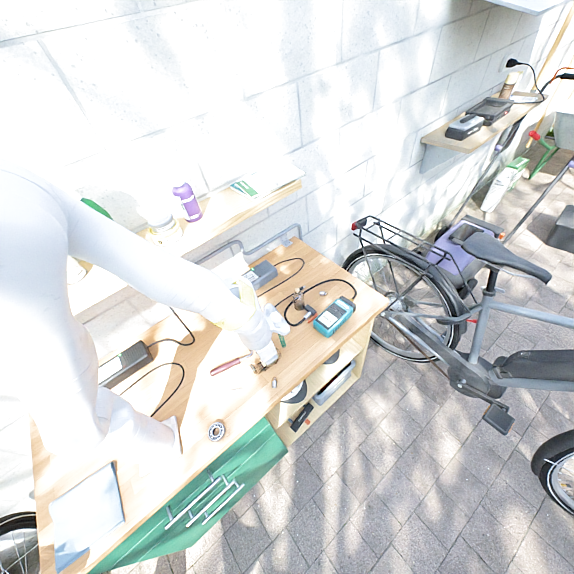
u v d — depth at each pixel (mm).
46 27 474
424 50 1101
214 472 794
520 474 1214
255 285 1000
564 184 2514
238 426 720
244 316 430
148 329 975
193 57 630
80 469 701
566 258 1959
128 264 310
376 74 1009
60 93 528
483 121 1423
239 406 754
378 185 1440
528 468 1224
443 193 2095
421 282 1988
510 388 1448
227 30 643
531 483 1190
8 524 966
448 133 1379
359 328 880
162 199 763
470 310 1083
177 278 336
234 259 1068
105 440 535
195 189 809
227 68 687
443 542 1107
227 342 895
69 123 559
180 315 998
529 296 1796
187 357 878
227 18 630
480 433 1334
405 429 1387
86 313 805
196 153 753
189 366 856
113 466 694
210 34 626
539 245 2072
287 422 1374
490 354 1580
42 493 677
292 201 1096
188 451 696
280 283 1031
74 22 490
